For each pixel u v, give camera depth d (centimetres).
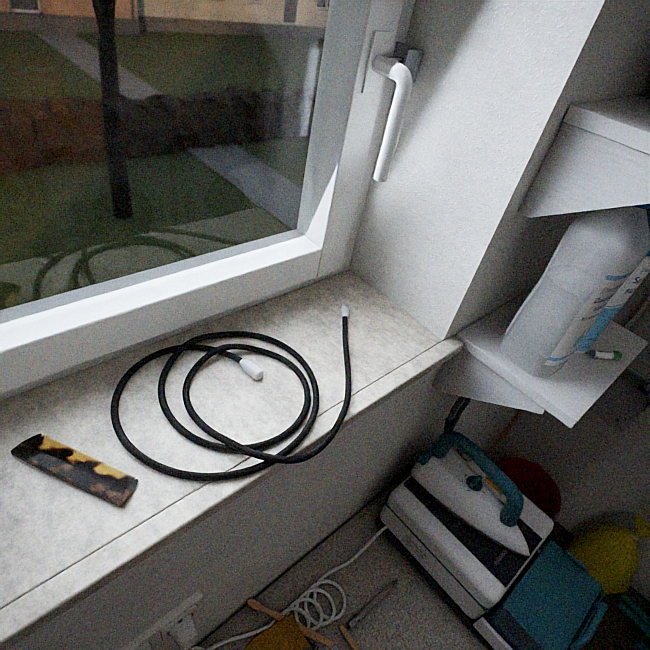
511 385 67.7
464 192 58.3
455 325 69.4
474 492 86.2
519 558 84.4
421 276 68.5
